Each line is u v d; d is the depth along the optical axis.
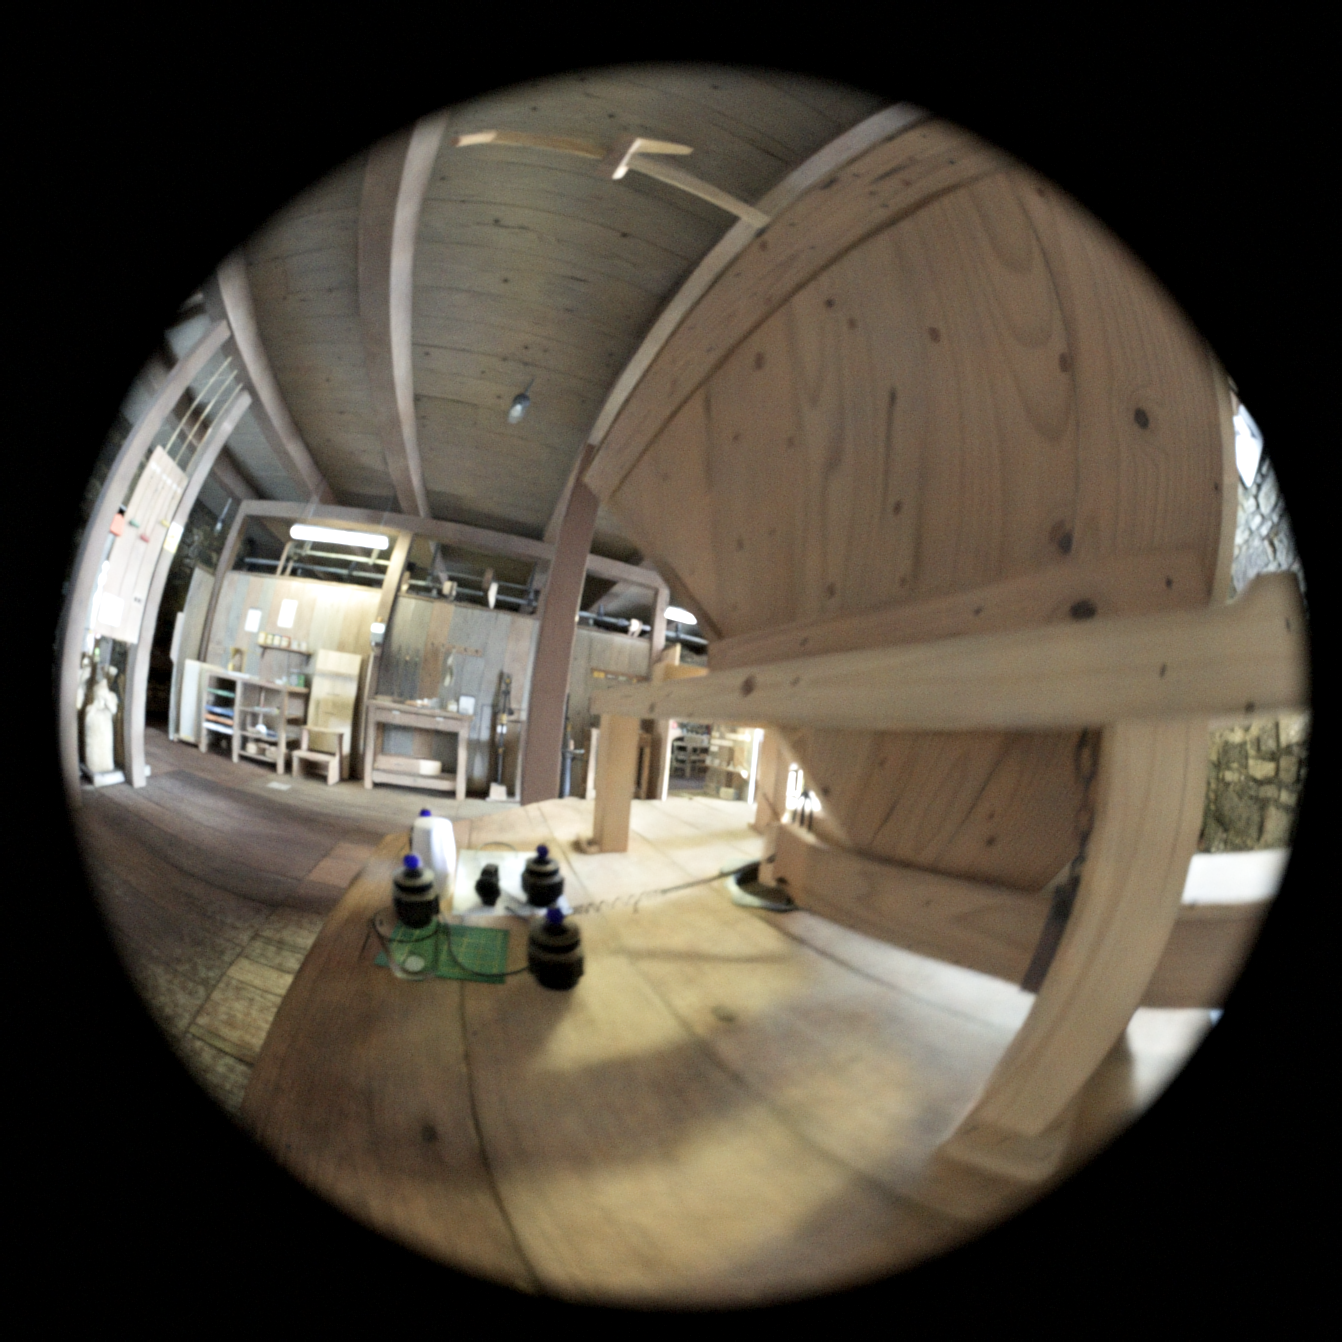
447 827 0.481
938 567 0.276
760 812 1.191
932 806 0.360
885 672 0.281
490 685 3.485
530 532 3.987
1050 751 0.220
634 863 0.806
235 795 1.054
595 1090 0.173
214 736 1.402
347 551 3.523
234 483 1.296
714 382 0.382
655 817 1.284
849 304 0.195
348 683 2.582
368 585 5.483
